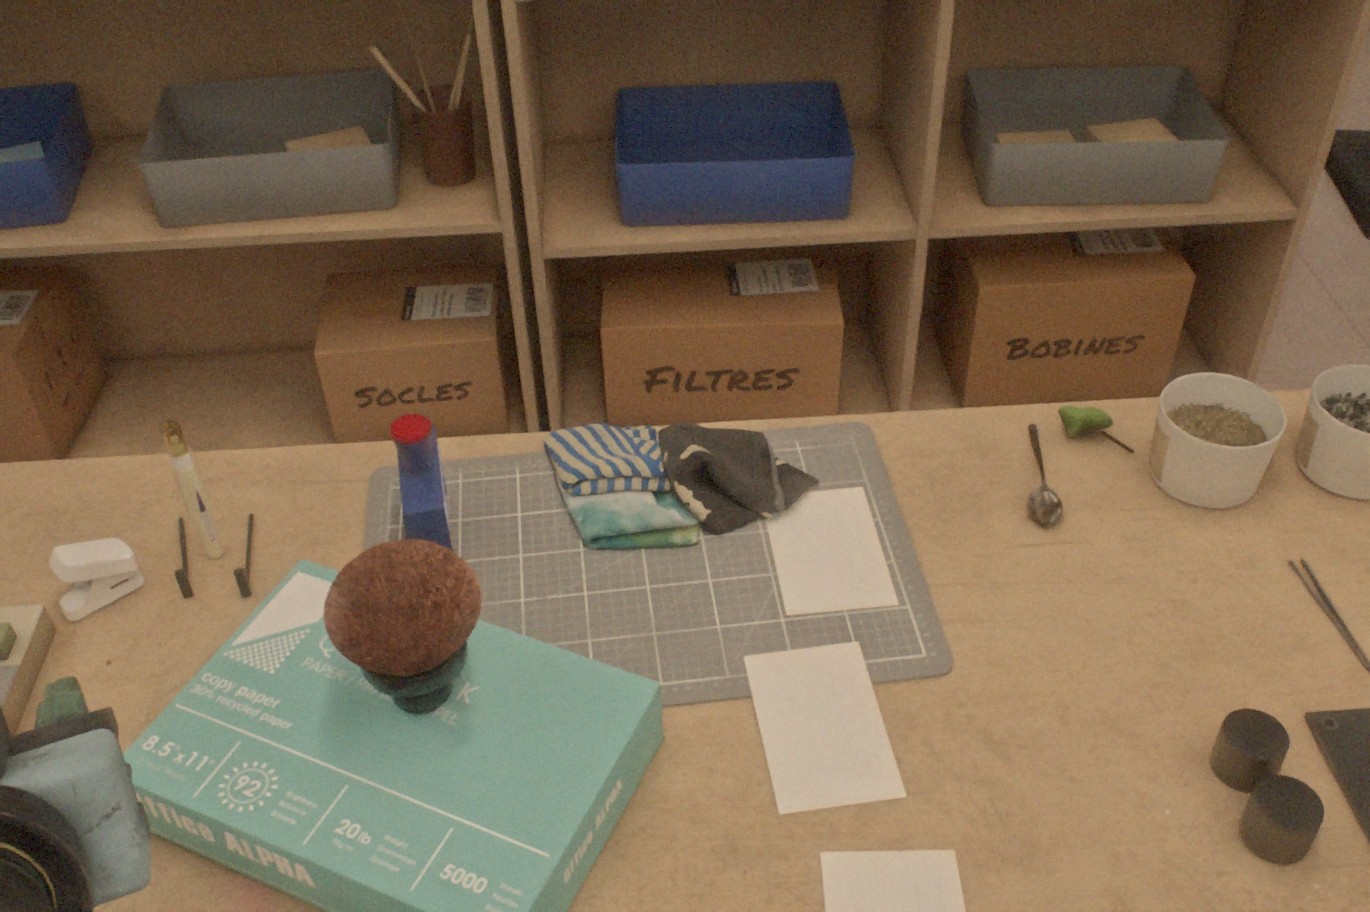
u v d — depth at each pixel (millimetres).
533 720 895
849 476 1163
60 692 519
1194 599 1049
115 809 429
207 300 2446
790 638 1024
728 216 2054
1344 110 3370
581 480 1132
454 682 920
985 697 980
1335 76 1932
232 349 2520
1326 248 2890
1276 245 2137
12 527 1142
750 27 2172
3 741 436
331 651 944
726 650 1016
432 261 2422
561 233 2056
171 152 2096
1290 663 998
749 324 2173
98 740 439
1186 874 867
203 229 1992
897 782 925
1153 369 2299
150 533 1133
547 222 2081
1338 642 1012
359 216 2011
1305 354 2606
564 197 2139
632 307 2217
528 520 1130
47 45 2120
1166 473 1129
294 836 832
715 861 882
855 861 879
